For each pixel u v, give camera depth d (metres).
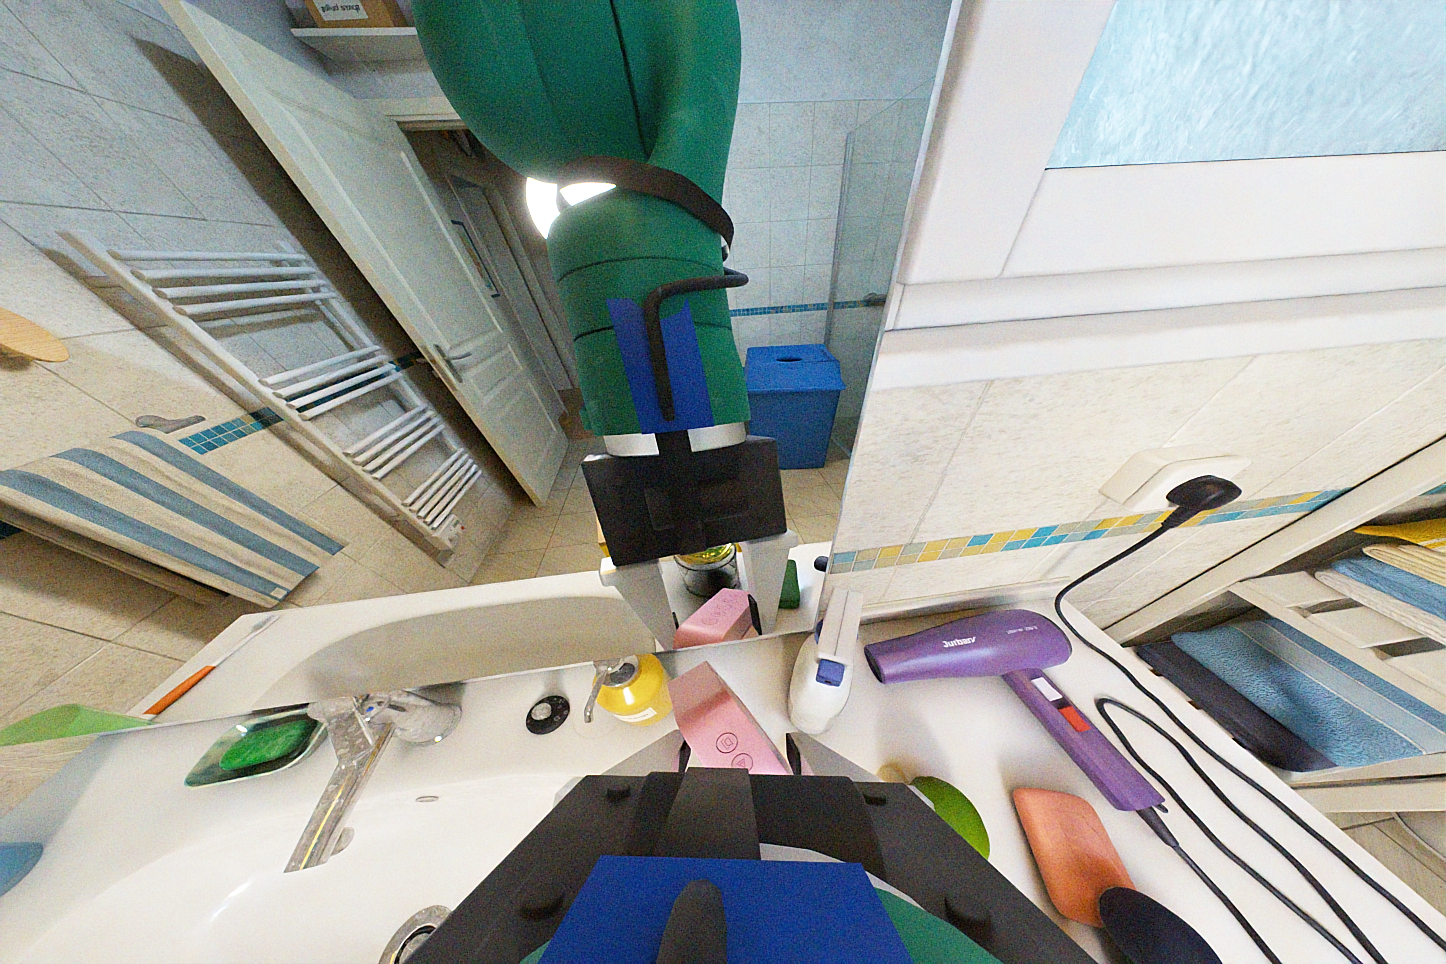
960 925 0.053
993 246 0.214
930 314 0.260
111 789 0.393
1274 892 0.288
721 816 0.057
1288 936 0.272
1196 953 0.225
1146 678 0.435
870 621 0.507
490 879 0.061
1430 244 0.252
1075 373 0.252
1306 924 0.277
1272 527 0.493
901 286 0.244
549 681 0.470
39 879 0.335
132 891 0.341
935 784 0.327
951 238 0.208
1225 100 0.314
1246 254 0.239
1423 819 0.793
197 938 0.364
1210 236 0.227
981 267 0.222
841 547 0.379
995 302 0.260
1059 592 0.472
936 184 0.189
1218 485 0.299
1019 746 0.383
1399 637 0.452
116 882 0.333
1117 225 0.215
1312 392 0.300
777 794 0.074
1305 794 0.523
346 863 0.413
